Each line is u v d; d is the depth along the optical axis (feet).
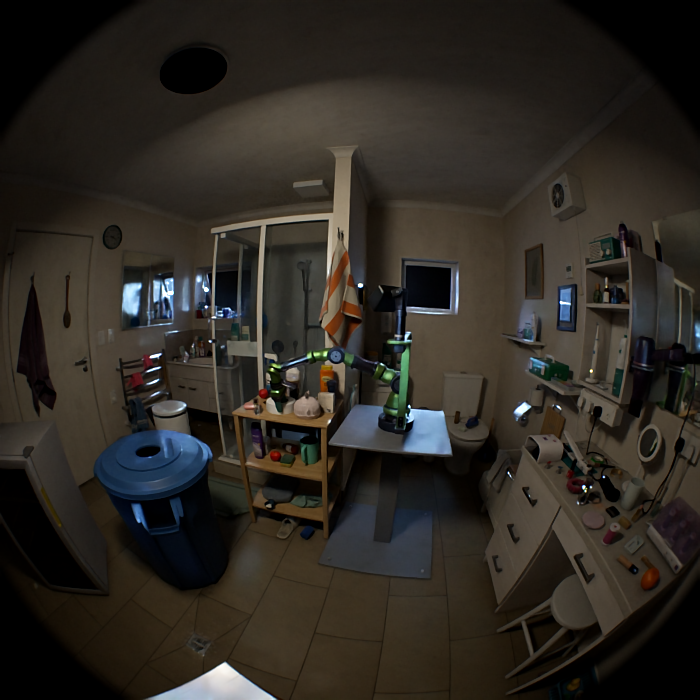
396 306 2.408
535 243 5.316
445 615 2.652
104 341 5.492
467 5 0.706
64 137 1.460
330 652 2.073
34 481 1.309
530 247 5.621
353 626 2.599
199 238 9.109
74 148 1.961
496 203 6.649
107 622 1.145
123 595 1.922
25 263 2.443
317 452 4.936
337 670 1.736
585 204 3.001
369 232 8.133
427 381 8.551
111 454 2.719
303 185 6.395
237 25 1.101
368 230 8.127
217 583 3.081
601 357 2.891
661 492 1.211
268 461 4.861
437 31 1.310
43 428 2.058
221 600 2.734
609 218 2.454
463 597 2.963
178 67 1.402
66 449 3.869
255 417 4.417
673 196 0.929
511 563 2.630
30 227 2.266
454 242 7.745
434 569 3.747
